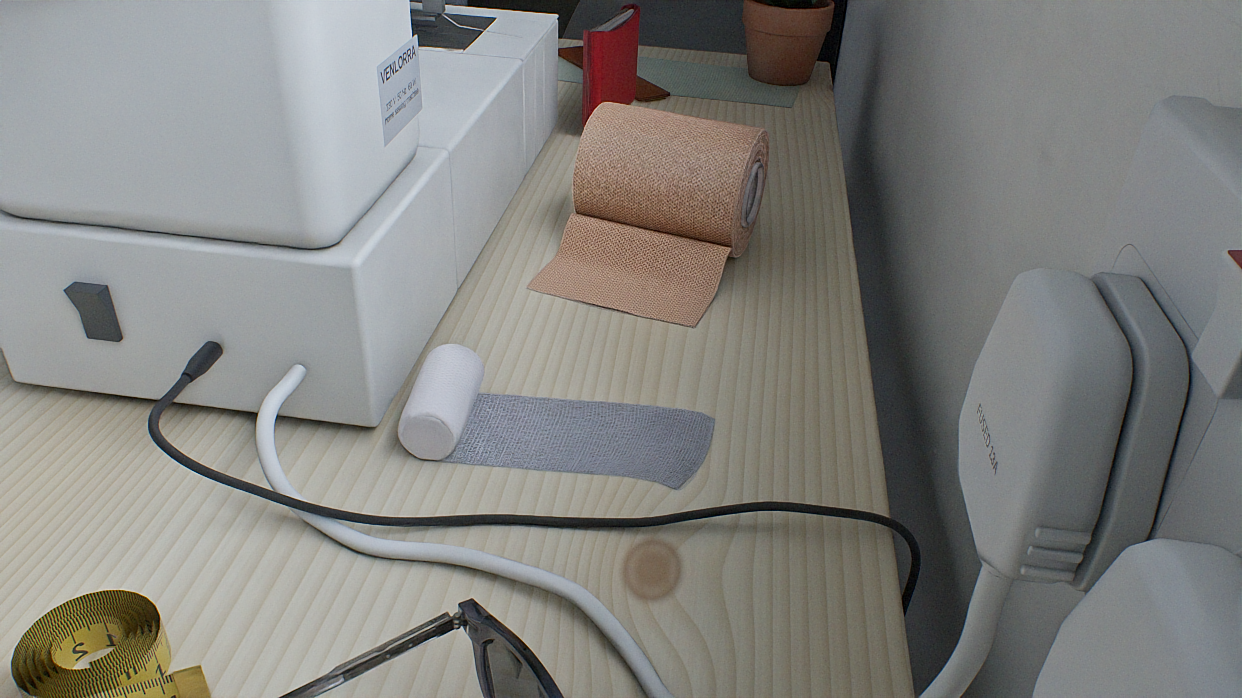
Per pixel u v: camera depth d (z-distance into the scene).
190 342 0.396
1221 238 0.147
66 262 0.382
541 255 0.563
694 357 0.479
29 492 0.375
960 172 0.496
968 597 0.396
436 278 0.467
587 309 0.513
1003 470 0.171
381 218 0.397
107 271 0.382
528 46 0.617
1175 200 0.164
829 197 0.654
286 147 0.341
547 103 0.684
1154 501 0.156
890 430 0.604
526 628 0.331
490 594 0.343
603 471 0.402
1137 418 0.153
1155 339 0.155
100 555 0.350
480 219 0.537
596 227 0.562
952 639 0.412
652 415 0.436
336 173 0.355
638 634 0.331
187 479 0.386
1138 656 0.113
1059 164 0.346
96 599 0.314
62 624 0.306
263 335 0.389
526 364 0.467
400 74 0.405
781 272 0.559
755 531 0.377
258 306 0.381
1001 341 0.181
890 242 0.684
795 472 0.408
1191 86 0.251
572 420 0.430
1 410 0.417
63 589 0.336
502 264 0.551
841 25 1.214
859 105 0.958
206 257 0.372
